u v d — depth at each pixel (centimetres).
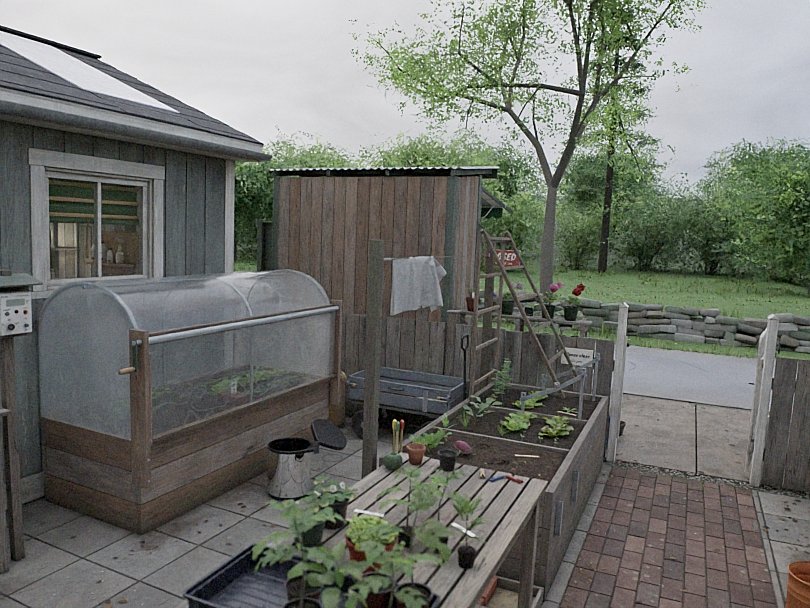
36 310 358.8
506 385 474.9
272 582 154.8
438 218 534.7
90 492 348.4
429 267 373.8
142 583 287.8
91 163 383.8
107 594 276.9
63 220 386.0
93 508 348.6
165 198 442.5
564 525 320.6
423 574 162.4
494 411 398.9
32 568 293.9
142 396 318.5
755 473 432.3
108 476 340.4
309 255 593.9
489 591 279.8
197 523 350.0
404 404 486.2
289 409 452.4
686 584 304.9
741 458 493.2
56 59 459.6
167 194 443.1
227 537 336.8
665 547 343.4
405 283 344.1
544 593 286.2
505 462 325.6
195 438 365.7
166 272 448.6
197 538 333.6
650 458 487.8
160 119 406.4
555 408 435.7
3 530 286.5
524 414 404.1
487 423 393.9
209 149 443.5
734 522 376.5
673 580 308.5
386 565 130.6
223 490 392.4
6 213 337.1
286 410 449.0
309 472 394.8
